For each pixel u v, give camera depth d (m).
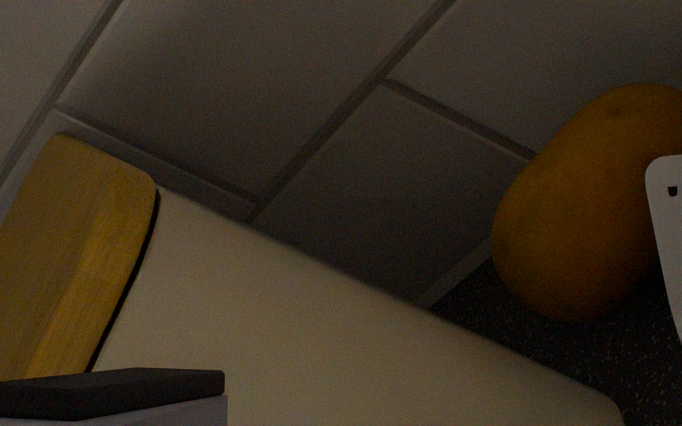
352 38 0.625
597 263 0.538
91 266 0.459
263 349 0.475
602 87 0.621
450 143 0.662
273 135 0.678
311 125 0.668
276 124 0.672
